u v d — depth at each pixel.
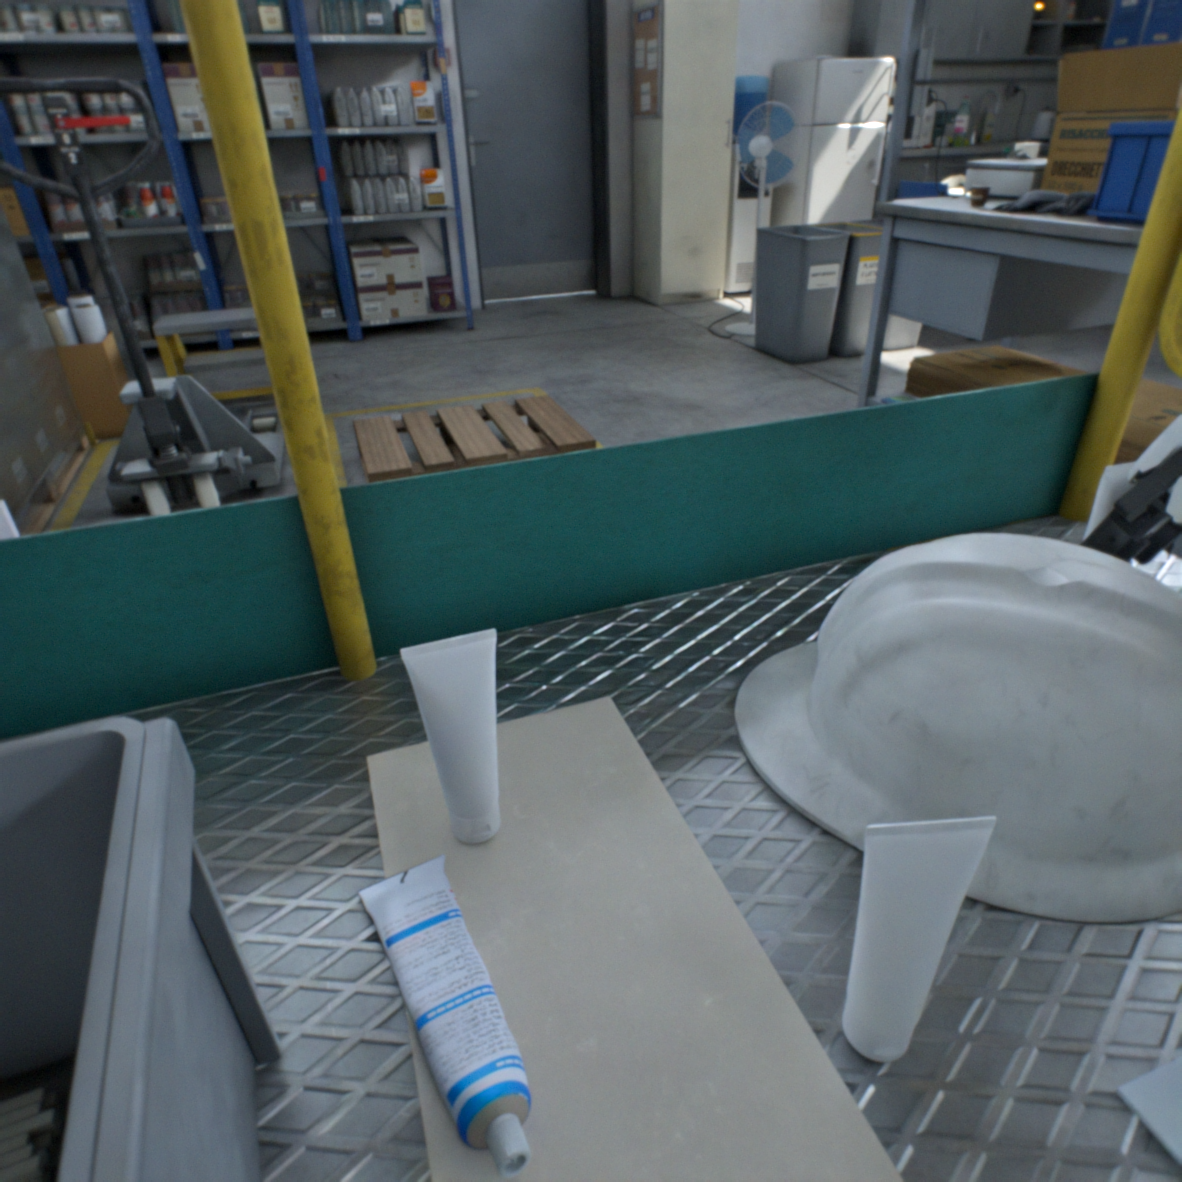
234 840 0.449
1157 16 5.169
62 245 4.626
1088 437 0.736
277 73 4.120
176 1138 0.182
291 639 0.573
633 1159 0.304
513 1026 0.351
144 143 4.532
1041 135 6.004
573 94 5.398
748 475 0.642
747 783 0.477
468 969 0.353
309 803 0.473
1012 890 0.394
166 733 0.273
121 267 4.775
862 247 3.913
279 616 0.561
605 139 5.362
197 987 0.275
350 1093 0.329
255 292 0.439
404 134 4.948
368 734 0.526
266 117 4.668
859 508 0.701
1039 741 0.374
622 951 0.381
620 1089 0.326
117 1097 0.168
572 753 0.503
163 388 2.315
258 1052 0.334
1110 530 0.555
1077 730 0.368
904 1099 0.321
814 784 0.455
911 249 2.635
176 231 4.272
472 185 5.214
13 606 0.496
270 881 0.424
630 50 5.157
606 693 0.557
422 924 0.379
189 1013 0.258
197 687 0.565
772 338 4.260
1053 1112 0.315
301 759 0.506
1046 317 2.477
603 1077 0.331
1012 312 2.421
